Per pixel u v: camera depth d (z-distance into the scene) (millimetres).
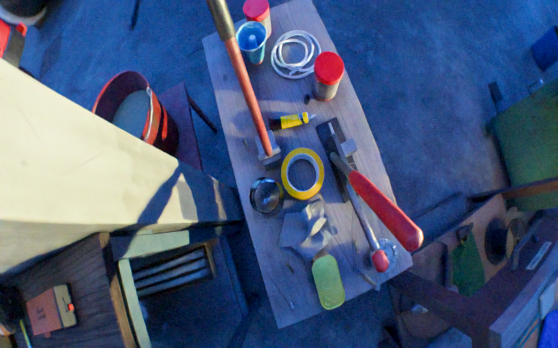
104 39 1435
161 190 411
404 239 237
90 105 1337
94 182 237
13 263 200
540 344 148
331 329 971
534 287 193
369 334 944
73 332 233
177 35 1323
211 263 783
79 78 1408
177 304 809
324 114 563
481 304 302
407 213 1014
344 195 520
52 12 1757
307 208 523
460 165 1012
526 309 183
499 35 1095
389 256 471
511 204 887
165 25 1355
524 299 196
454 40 1125
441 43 1130
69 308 220
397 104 1102
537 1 1101
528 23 1079
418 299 520
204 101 1217
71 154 205
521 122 705
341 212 523
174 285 796
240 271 1058
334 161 470
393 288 755
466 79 1078
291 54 600
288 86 585
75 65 1448
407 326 722
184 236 511
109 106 588
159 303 816
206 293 806
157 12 1391
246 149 570
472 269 715
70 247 253
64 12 1674
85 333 231
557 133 480
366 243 505
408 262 485
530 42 1052
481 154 1003
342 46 1185
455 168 1014
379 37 1173
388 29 1177
